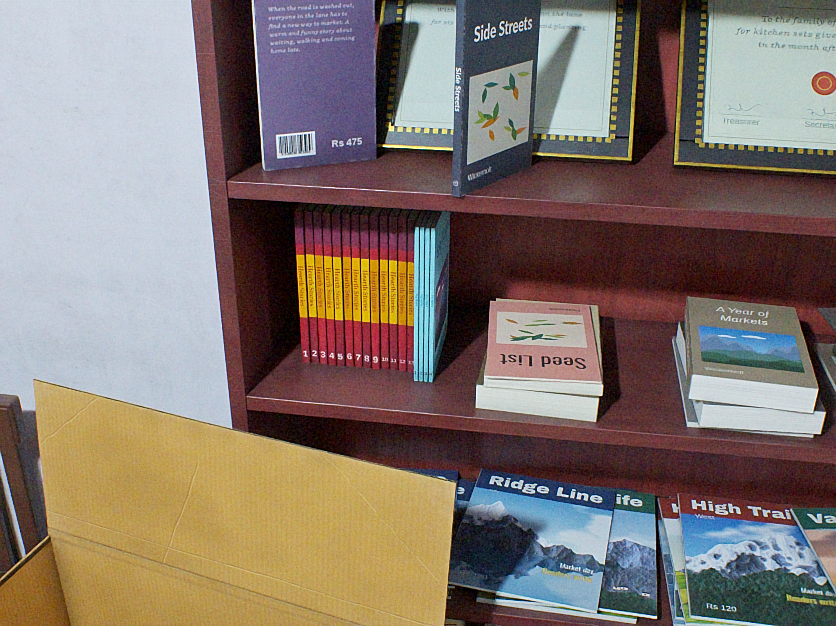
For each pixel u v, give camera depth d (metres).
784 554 1.408
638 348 1.348
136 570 1.352
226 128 1.074
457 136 1.013
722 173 1.129
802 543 1.430
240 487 1.226
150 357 1.635
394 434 1.600
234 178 1.096
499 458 1.588
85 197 1.512
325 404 1.208
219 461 1.225
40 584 1.394
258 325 1.254
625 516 1.491
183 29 1.360
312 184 1.078
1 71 1.435
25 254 1.580
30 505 1.599
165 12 1.353
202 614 1.339
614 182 1.093
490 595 1.346
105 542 1.357
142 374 1.654
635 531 1.458
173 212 1.499
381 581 1.190
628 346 1.353
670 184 1.089
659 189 1.073
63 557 1.407
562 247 1.398
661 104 1.280
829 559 1.383
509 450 1.577
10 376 1.705
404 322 1.250
